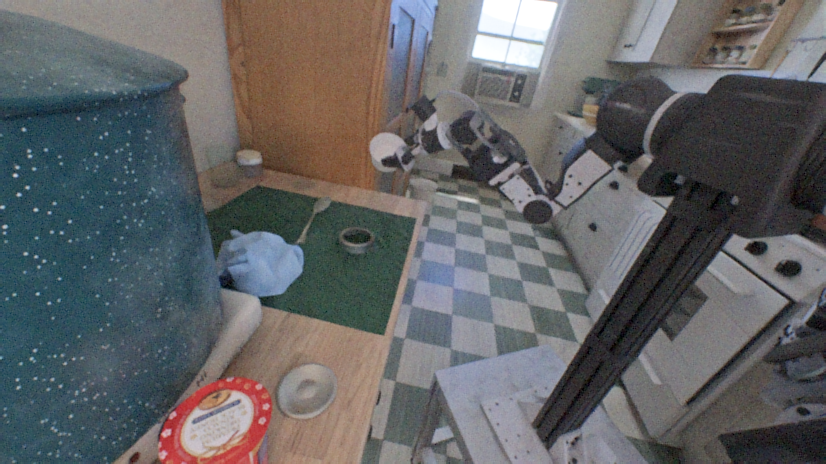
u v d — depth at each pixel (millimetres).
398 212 800
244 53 811
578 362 606
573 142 2665
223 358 341
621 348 517
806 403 206
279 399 347
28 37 159
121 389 204
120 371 200
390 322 473
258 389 249
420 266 2014
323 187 863
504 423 723
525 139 3402
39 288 150
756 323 905
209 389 243
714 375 1018
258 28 779
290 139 908
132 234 187
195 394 238
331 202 789
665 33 2157
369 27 742
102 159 162
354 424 339
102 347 185
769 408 901
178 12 675
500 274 2074
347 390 371
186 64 721
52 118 138
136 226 188
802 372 256
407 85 1170
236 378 254
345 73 799
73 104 141
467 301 1789
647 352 1286
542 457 671
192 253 249
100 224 167
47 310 155
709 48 2053
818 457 177
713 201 397
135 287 196
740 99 346
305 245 611
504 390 808
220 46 810
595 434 733
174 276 228
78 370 177
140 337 208
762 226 337
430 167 3698
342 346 423
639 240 1370
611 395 1389
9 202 132
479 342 1538
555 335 1660
